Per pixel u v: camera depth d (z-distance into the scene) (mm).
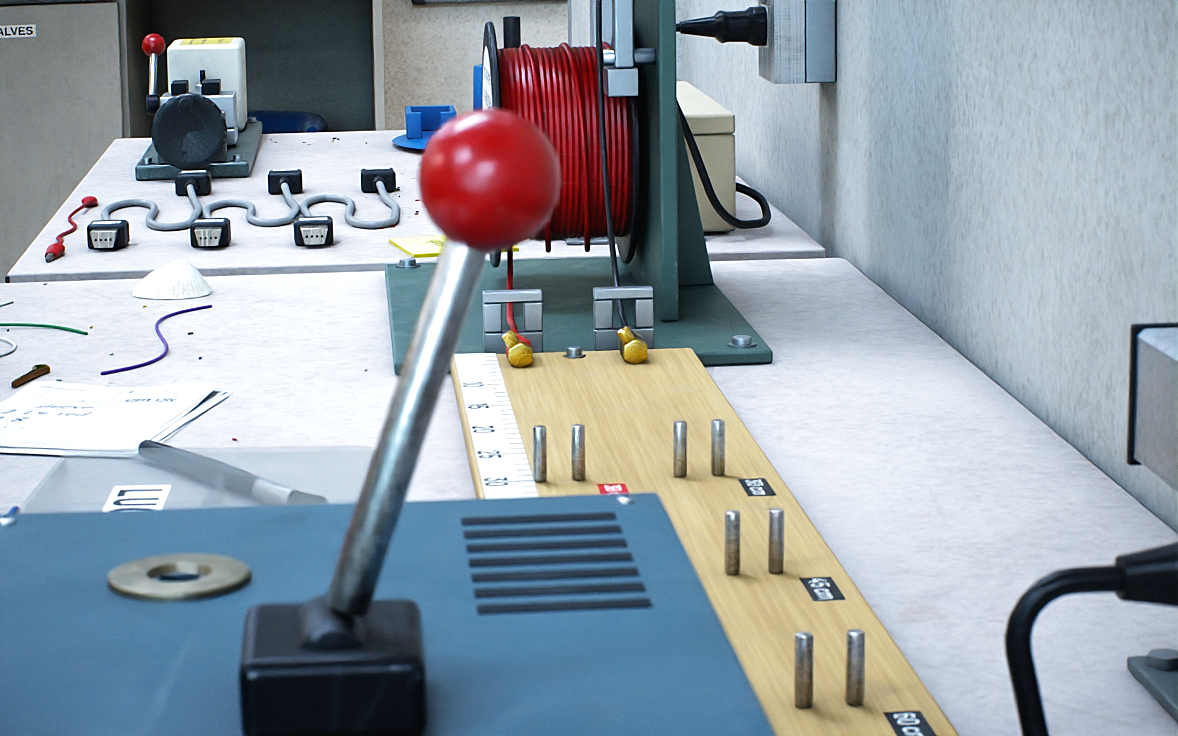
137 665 500
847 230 1747
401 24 5234
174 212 1989
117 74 4566
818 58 1760
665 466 1100
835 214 1789
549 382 1276
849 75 1720
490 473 1091
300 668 451
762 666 830
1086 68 1158
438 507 619
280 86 5214
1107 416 1144
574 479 1077
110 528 603
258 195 2079
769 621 878
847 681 789
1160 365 742
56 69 4554
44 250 1809
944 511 1065
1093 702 823
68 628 524
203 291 1608
